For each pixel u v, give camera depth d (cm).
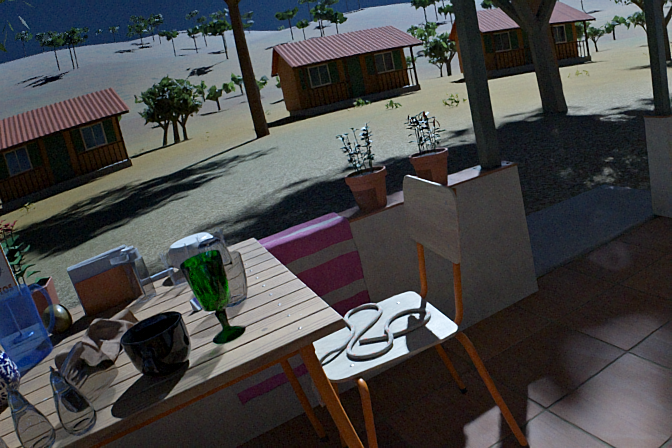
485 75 213.9
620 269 261.2
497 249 229.4
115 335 81.6
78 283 95.1
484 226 222.4
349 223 179.9
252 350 76.3
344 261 179.8
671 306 220.2
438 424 166.0
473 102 216.1
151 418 66.5
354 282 184.1
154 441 138.6
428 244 141.3
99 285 99.0
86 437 55.9
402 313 142.8
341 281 180.0
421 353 209.2
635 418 158.1
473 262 221.6
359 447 93.4
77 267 95.2
